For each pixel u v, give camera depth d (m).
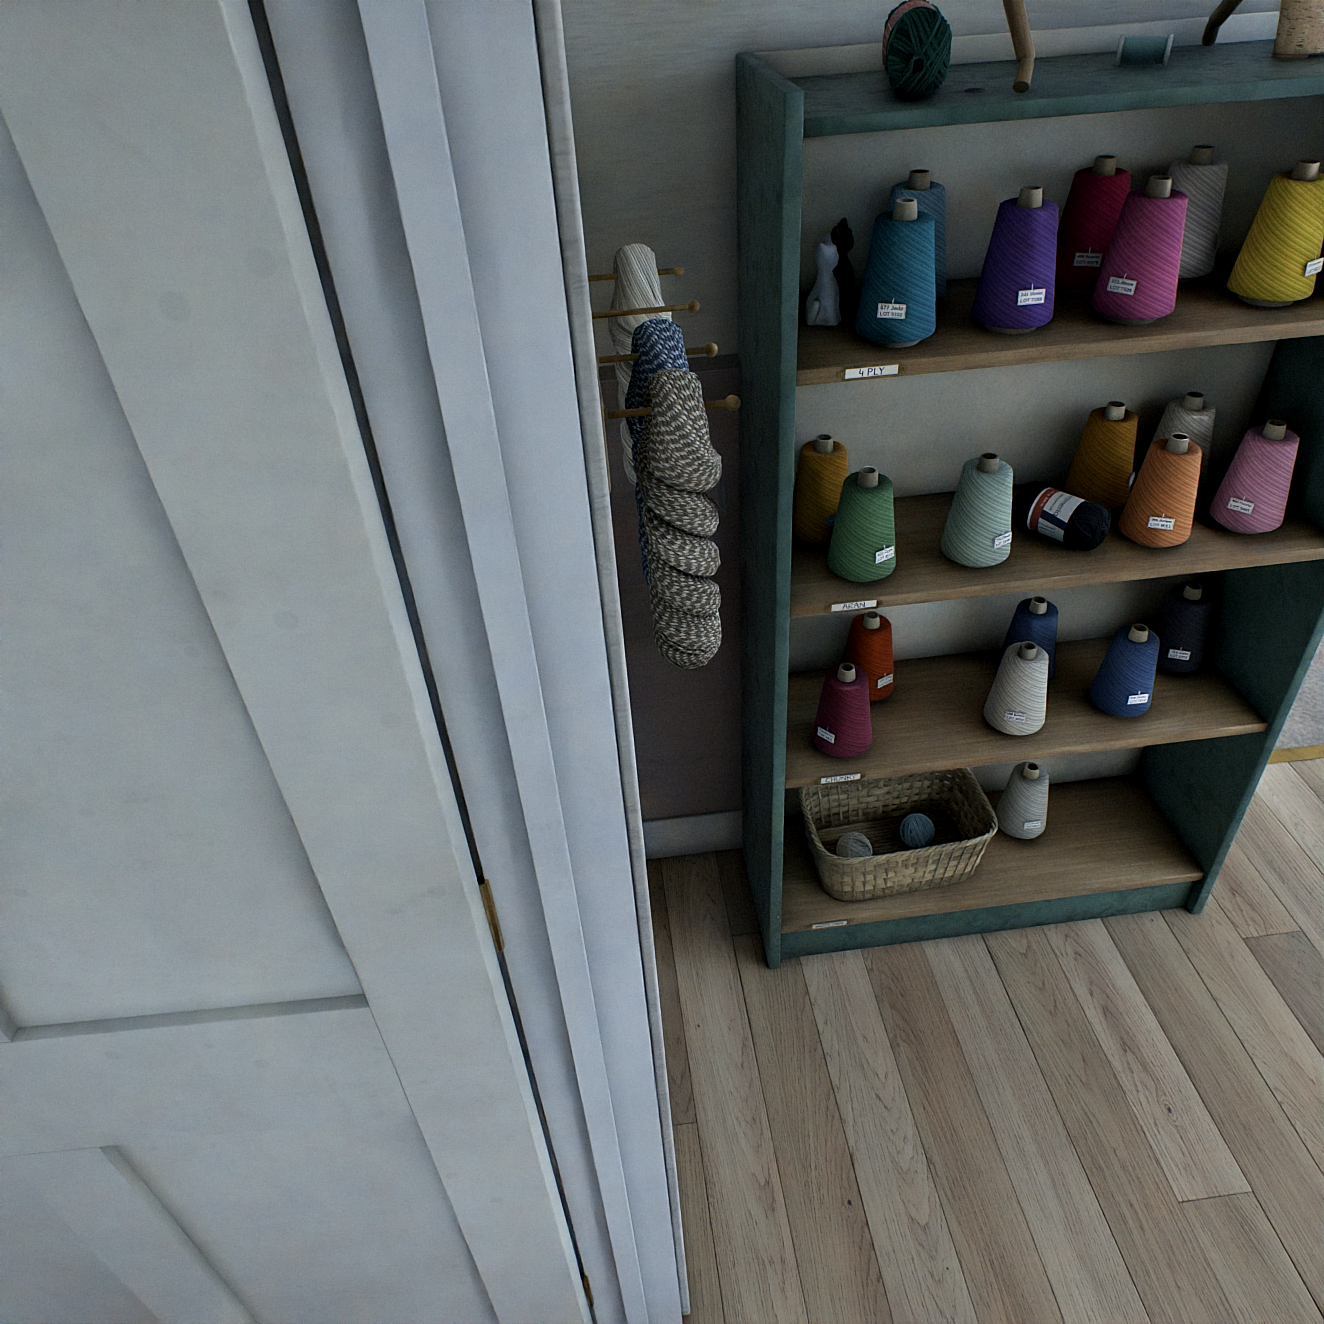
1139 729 1.737
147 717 0.649
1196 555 1.513
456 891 0.755
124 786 0.684
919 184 1.314
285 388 0.508
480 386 0.552
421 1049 0.880
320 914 0.781
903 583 1.497
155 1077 0.876
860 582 1.505
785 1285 1.550
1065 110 1.105
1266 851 2.163
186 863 0.734
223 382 0.504
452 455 0.575
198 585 0.575
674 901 2.145
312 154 0.485
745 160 1.300
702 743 2.052
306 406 0.515
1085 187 1.325
